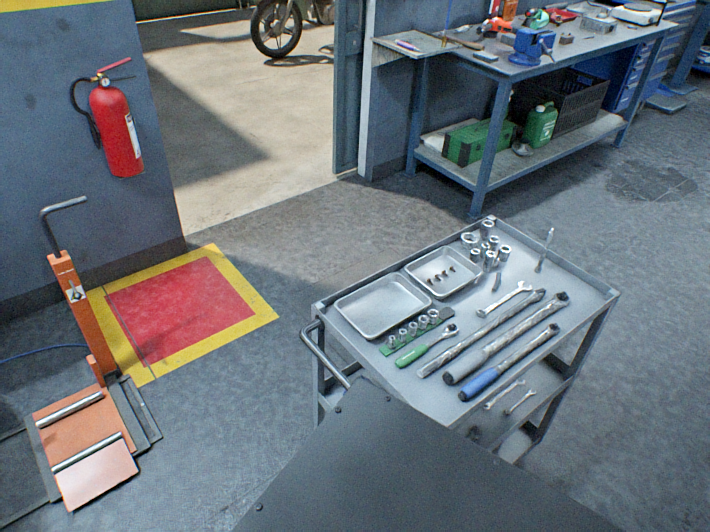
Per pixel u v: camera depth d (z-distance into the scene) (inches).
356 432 30.07
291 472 28.00
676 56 212.00
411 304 50.84
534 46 97.97
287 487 27.34
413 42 105.62
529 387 61.24
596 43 114.93
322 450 29.08
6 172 76.66
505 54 105.85
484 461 28.99
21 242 83.66
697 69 212.99
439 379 44.36
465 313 50.79
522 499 27.39
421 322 47.55
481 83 138.42
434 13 113.85
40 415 74.12
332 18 202.44
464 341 46.83
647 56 149.69
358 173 134.81
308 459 28.63
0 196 77.92
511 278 55.26
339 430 30.12
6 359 82.74
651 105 178.81
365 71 116.69
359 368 62.34
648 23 128.48
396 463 28.67
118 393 78.03
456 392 43.38
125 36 76.89
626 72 148.78
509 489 27.79
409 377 44.39
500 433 56.23
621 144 154.17
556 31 121.24
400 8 107.05
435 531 25.91
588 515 26.88
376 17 107.17
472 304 51.84
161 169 92.41
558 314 51.26
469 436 55.34
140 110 84.29
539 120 126.89
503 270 56.25
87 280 95.04
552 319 50.67
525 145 127.61
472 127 125.77
